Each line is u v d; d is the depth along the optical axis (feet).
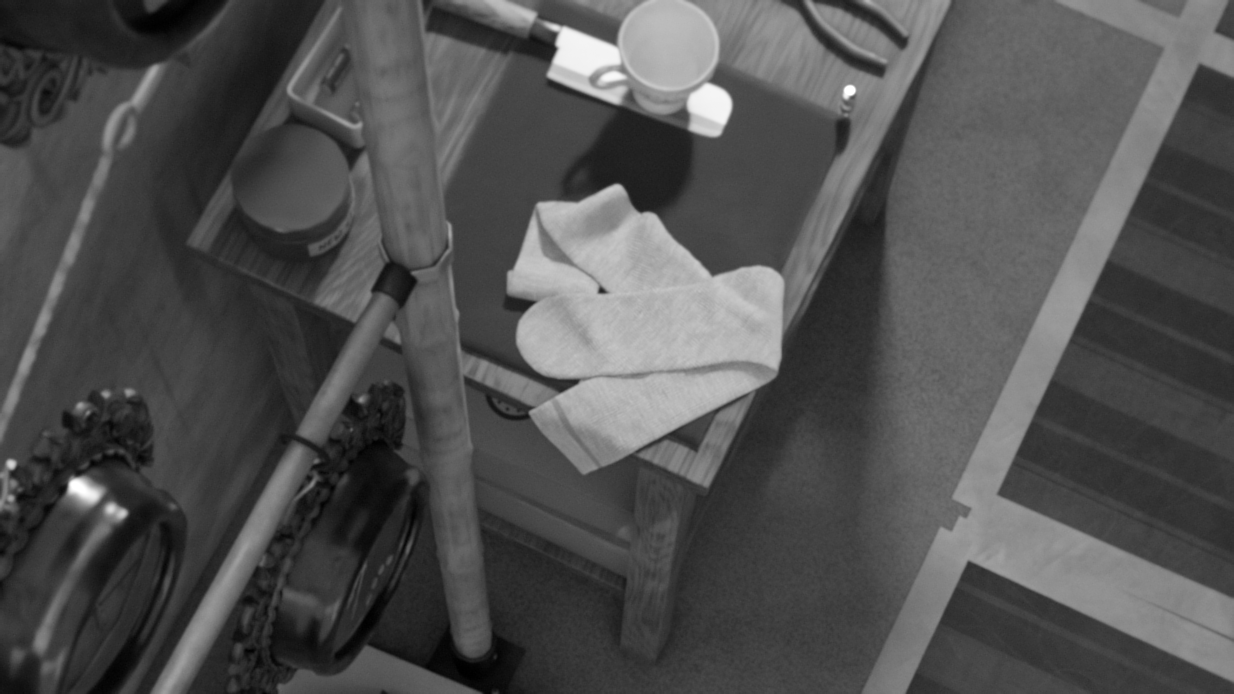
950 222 9.211
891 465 8.937
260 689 5.853
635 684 8.674
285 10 6.879
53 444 3.621
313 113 6.391
